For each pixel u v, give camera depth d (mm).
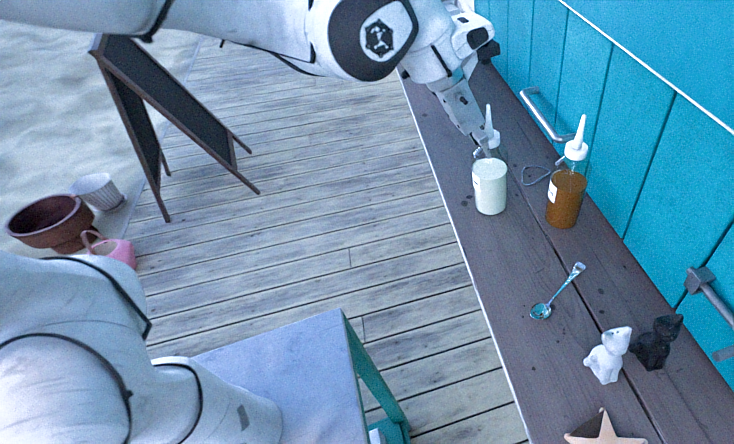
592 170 740
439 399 1503
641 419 513
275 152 2576
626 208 659
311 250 2007
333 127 2764
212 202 2252
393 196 2277
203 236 2076
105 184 2105
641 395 534
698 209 497
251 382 720
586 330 599
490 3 1053
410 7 434
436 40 484
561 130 826
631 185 628
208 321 1735
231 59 3506
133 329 420
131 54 1841
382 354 1627
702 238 503
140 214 2190
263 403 659
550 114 859
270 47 457
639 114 563
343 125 2780
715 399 529
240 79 3251
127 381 379
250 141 2656
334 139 2665
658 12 470
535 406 525
